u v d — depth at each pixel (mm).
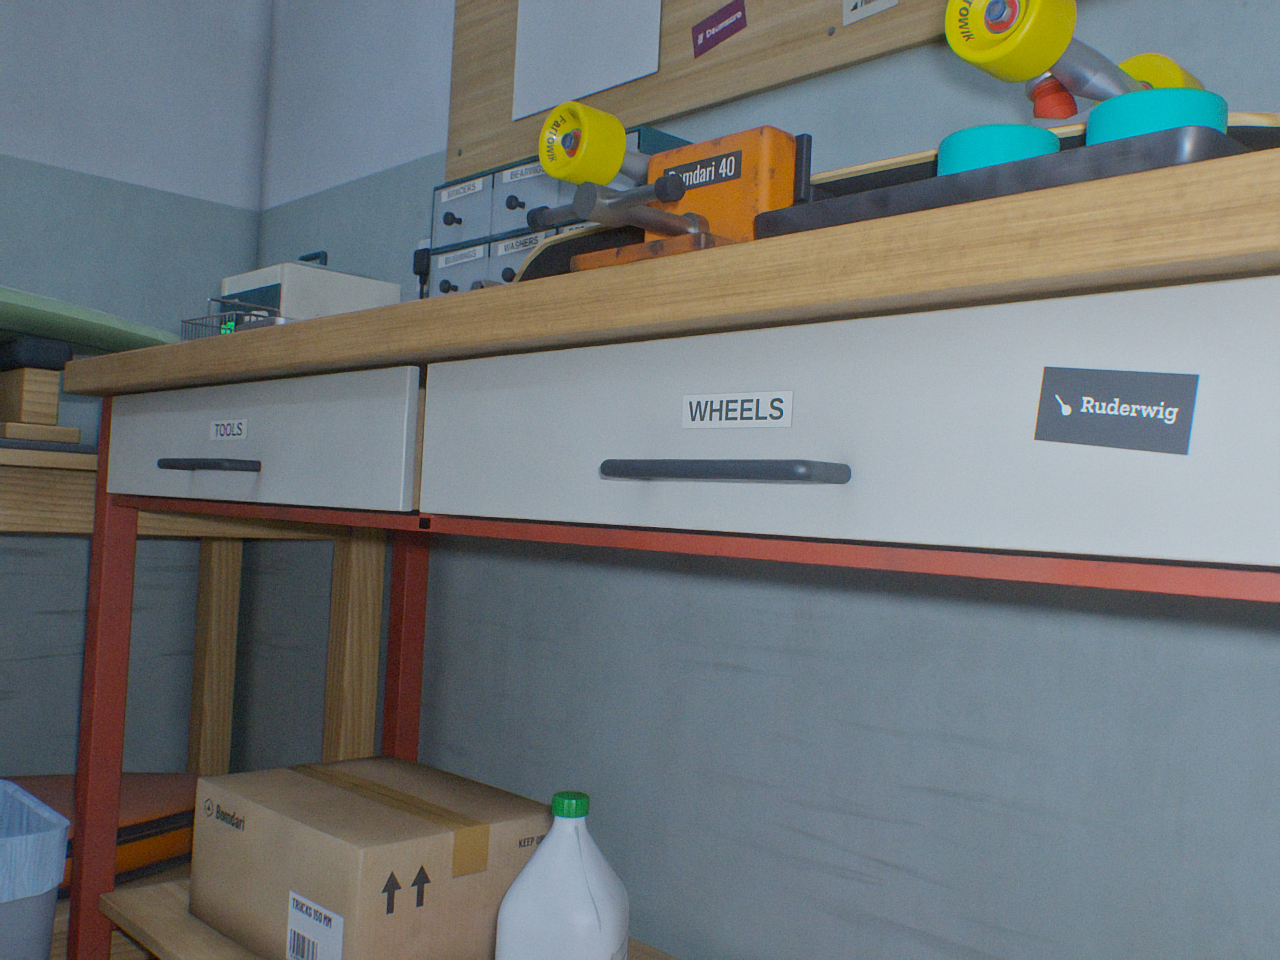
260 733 2194
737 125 1396
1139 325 515
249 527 1708
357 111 2061
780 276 627
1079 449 532
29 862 1172
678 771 1407
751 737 1327
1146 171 489
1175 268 488
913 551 610
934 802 1153
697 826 1379
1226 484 485
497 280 1619
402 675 1739
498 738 1666
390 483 955
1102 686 1037
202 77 2242
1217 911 958
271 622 2187
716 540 711
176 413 1281
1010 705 1100
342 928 1165
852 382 626
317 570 2072
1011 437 557
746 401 679
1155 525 505
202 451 1226
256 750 2202
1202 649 978
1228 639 963
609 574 1515
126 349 1666
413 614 1750
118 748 1464
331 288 1489
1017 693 1095
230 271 2285
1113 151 513
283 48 2286
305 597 2098
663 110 1471
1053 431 541
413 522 955
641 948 1361
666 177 656
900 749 1184
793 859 1274
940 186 578
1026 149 579
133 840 1697
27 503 1506
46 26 2054
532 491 820
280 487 1095
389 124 1979
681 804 1400
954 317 583
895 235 575
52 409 1538
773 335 668
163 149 2194
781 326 685
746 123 1385
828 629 1257
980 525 566
